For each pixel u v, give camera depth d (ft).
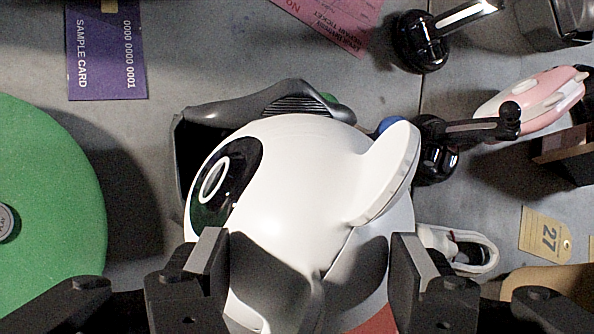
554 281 1.471
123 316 0.386
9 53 1.148
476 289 0.402
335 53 1.543
